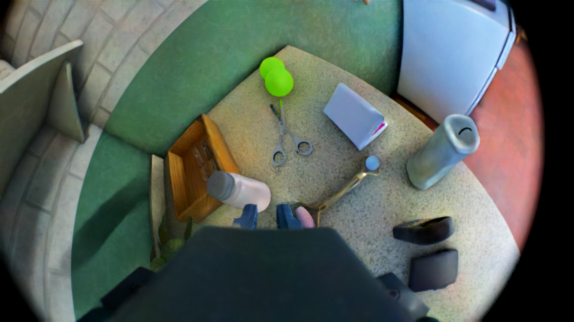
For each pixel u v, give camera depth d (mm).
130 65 311
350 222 185
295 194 247
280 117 325
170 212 390
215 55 404
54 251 88
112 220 250
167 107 440
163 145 519
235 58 434
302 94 334
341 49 556
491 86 396
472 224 73
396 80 929
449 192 116
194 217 296
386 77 837
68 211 162
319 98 306
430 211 125
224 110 459
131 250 242
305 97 326
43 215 103
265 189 257
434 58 484
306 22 430
